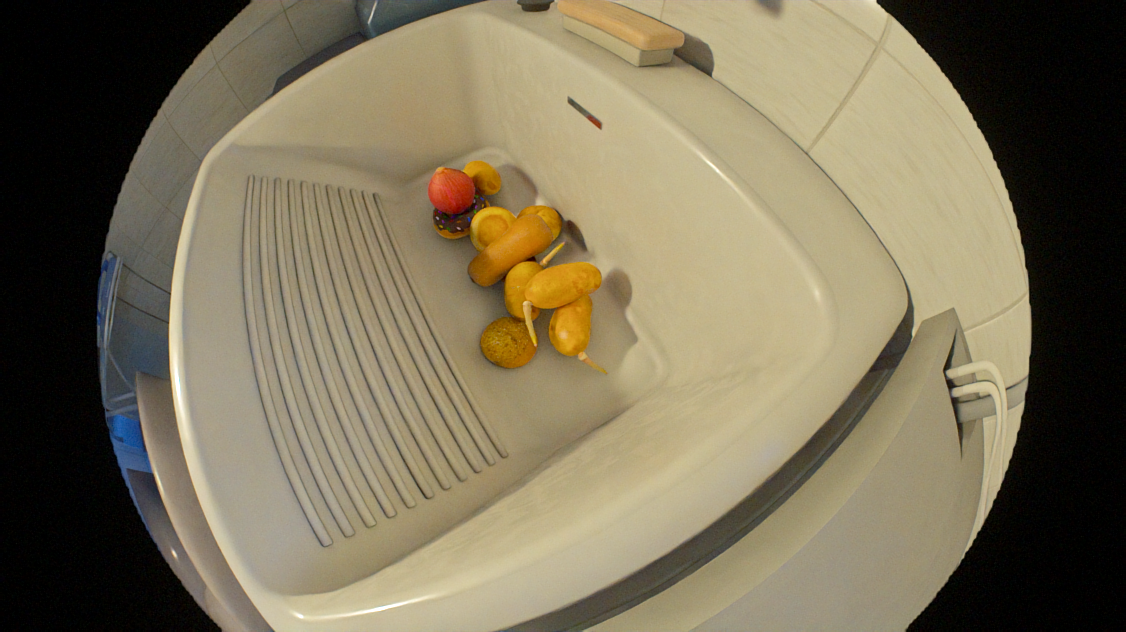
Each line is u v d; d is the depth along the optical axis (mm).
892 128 109
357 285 344
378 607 107
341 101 307
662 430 202
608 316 458
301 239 316
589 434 375
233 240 234
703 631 80
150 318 514
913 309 165
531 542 128
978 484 75
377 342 323
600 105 241
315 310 289
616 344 447
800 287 173
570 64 232
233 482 136
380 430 273
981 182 52
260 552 119
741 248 205
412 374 341
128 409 347
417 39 285
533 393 427
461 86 399
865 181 158
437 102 404
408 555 185
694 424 172
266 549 126
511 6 272
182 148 295
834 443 164
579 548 118
